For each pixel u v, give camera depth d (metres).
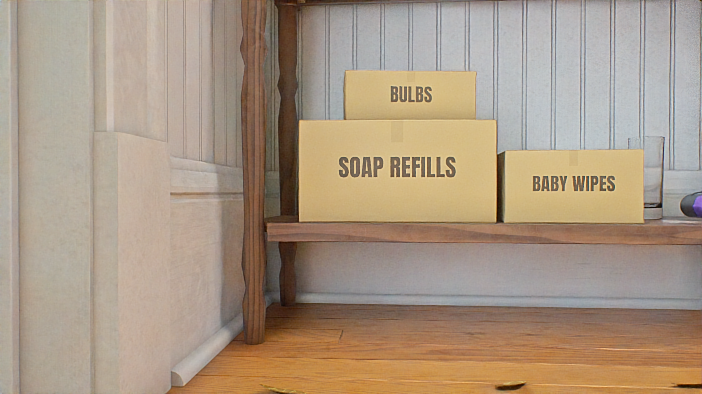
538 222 0.843
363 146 0.853
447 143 0.848
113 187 0.529
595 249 1.137
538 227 0.808
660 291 1.128
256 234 0.843
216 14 0.909
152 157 0.606
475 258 1.156
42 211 0.529
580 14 1.155
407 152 0.850
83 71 0.524
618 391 0.651
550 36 1.160
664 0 1.141
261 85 0.843
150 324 0.602
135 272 0.566
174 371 0.667
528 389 0.658
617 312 1.081
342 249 1.178
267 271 1.191
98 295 0.532
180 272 0.700
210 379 0.691
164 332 0.639
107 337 0.532
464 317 1.036
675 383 0.679
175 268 0.684
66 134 0.526
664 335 0.908
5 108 0.518
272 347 0.833
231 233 0.926
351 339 0.879
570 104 1.159
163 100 0.646
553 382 0.682
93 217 0.531
